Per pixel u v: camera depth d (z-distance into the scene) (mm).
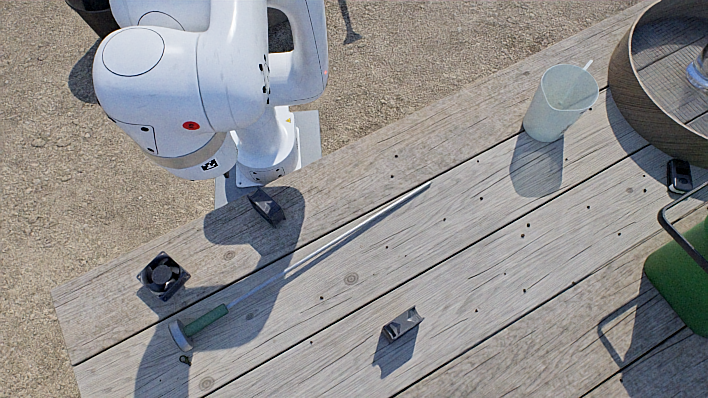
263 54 349
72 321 737
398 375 701
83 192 1730
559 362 707
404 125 879
